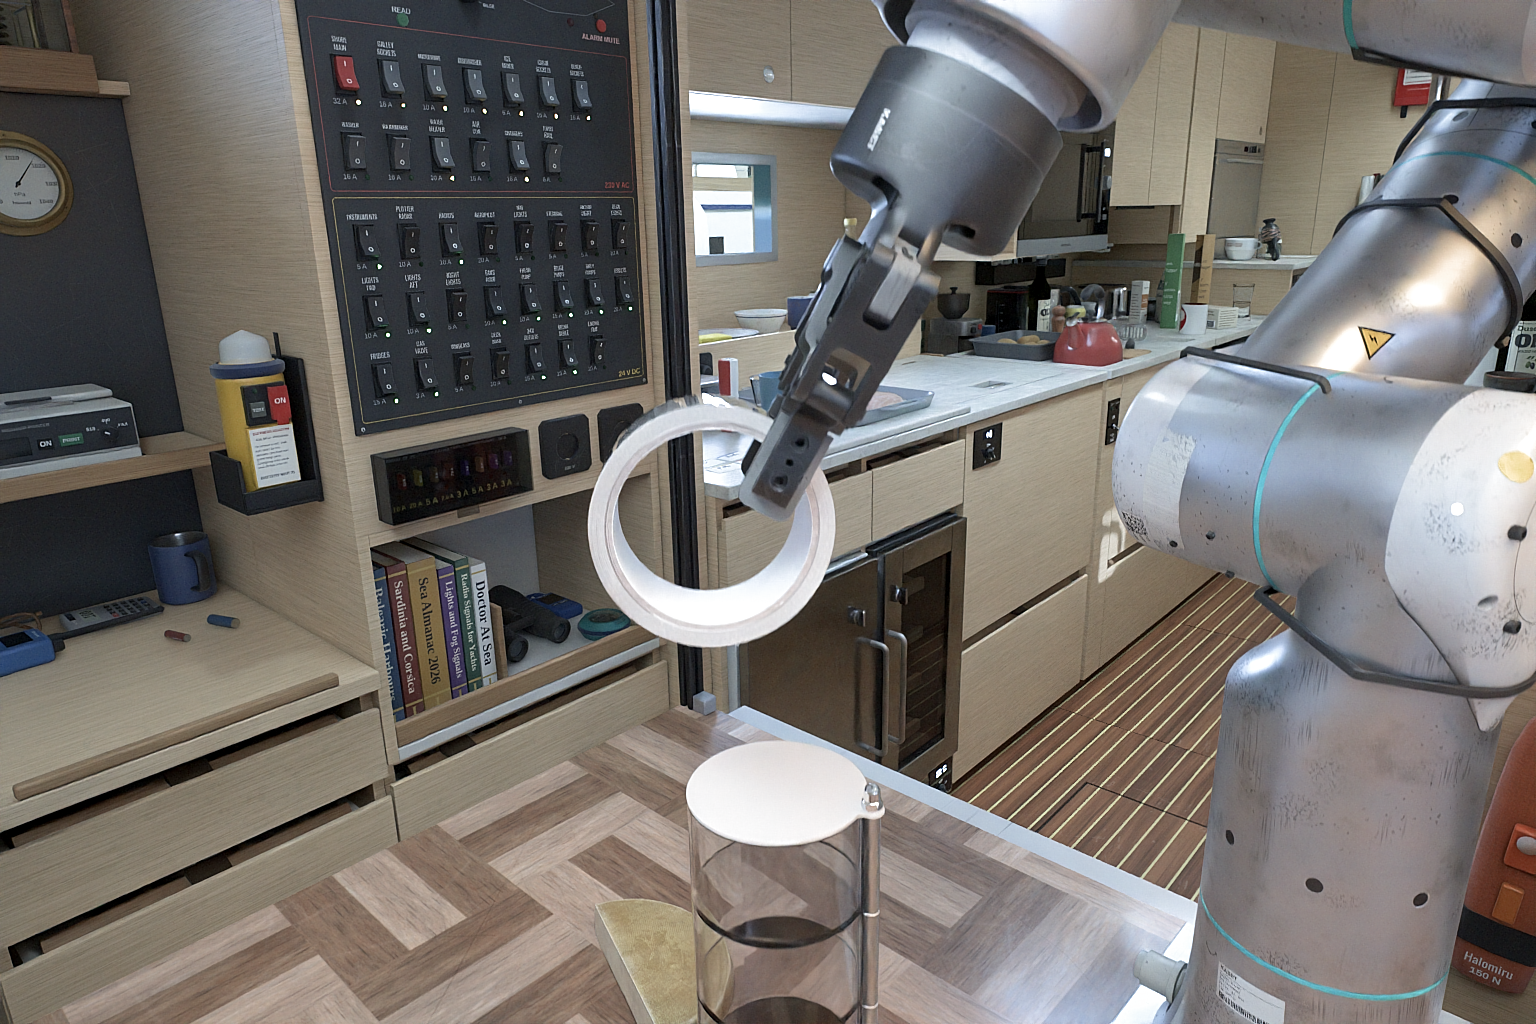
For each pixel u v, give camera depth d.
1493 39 0.332
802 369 0.353
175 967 0.716
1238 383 0.516
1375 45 0.369
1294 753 0.487
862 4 2.267
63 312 1.390
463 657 1.408
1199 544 0.528
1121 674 2.907
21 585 1.409
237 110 1.158
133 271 1.445
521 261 1.302
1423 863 0.476
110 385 1.448
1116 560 2.917
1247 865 0.522
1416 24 0.347
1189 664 2.961
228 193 1.227
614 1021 0.660
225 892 1.160
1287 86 4.136
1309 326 0.531
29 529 1.405
